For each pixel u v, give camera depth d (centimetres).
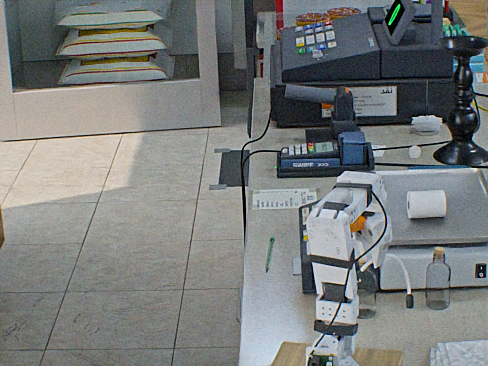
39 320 376.4
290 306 186.7
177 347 356.8
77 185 489.0
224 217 450.7
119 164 510.8
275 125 271.5
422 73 264.6
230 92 604.3
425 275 187.1
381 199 167.1
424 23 283.4
